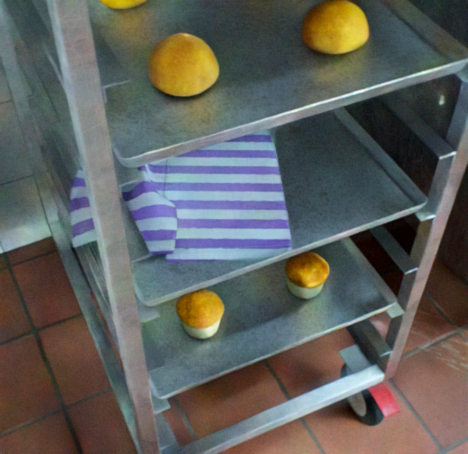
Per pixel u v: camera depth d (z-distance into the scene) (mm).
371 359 1253
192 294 1030
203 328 1028
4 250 1630
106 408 1363
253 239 887
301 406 1179
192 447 1129
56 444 1313
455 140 836
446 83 1238
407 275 1041
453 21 1171
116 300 757
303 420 1347
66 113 889
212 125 699
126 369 867
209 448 1128
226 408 1363
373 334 1188
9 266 1604
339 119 1052
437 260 1620
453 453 1304
